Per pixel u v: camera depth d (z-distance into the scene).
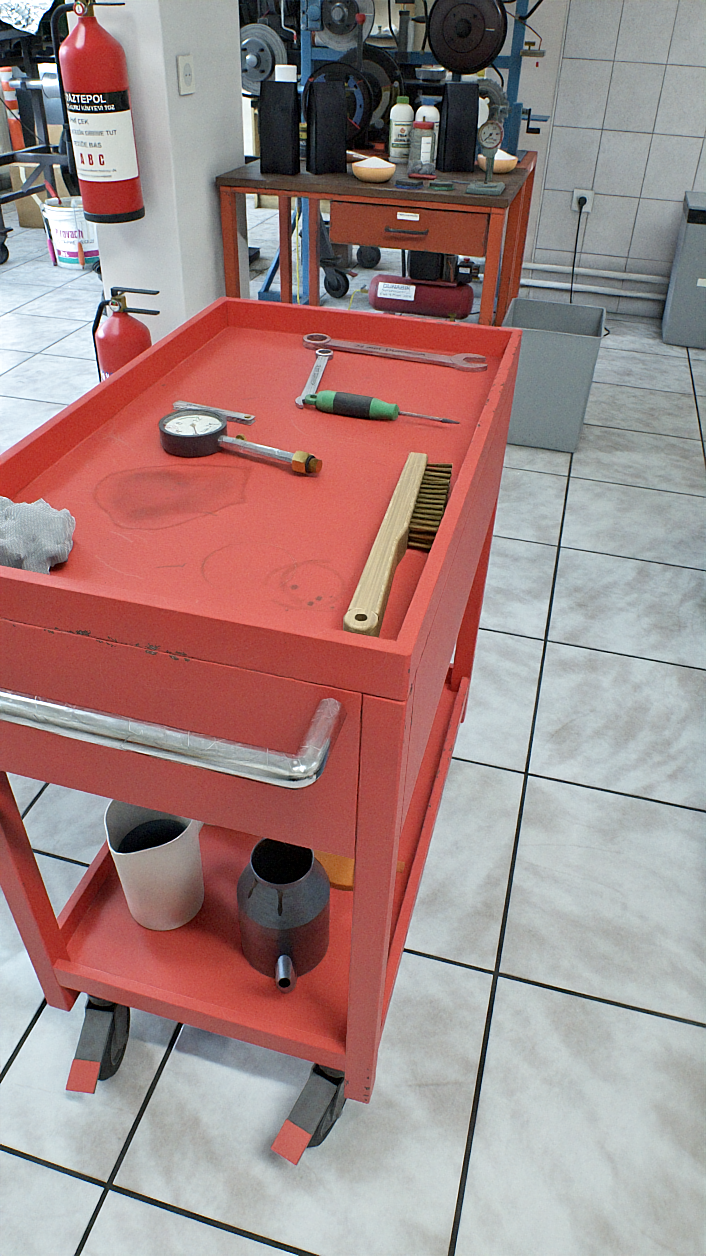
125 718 0.532
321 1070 0.975
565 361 2.365
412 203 2.190
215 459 0.792
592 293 3.670
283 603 0.610
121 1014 1.023
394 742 0.559
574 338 2.320
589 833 1.378
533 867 1.322
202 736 0.521
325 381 0.957
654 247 3.493
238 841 1.104
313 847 0.652
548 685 1.673
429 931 1.227
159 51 1.934
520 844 1.358
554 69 3.216
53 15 1.840
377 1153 0.984
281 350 1.036
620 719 1.599
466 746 1.532
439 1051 1.085
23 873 0.821
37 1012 1.113
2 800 0.763
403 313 3.593
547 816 1.405
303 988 0.942
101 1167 0.962
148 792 0.669
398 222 2.239
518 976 1.173
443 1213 0.934
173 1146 0.984
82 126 1.914
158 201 2.147
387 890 0.660
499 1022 1.118
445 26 2.811
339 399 0.868
